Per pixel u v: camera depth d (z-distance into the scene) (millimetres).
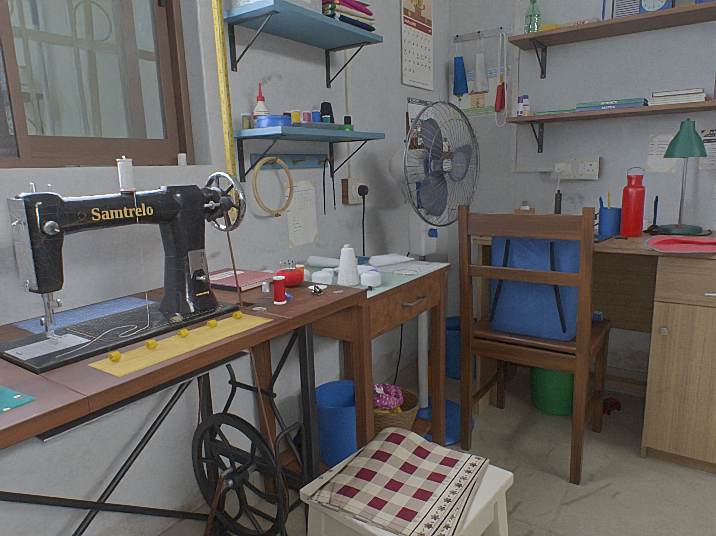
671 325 1624
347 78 1779
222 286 1172
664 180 2034
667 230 1913
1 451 988
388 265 1608
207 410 1295
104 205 834
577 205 2237
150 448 1265
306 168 1659
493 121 2380
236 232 1435
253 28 1406
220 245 1392
